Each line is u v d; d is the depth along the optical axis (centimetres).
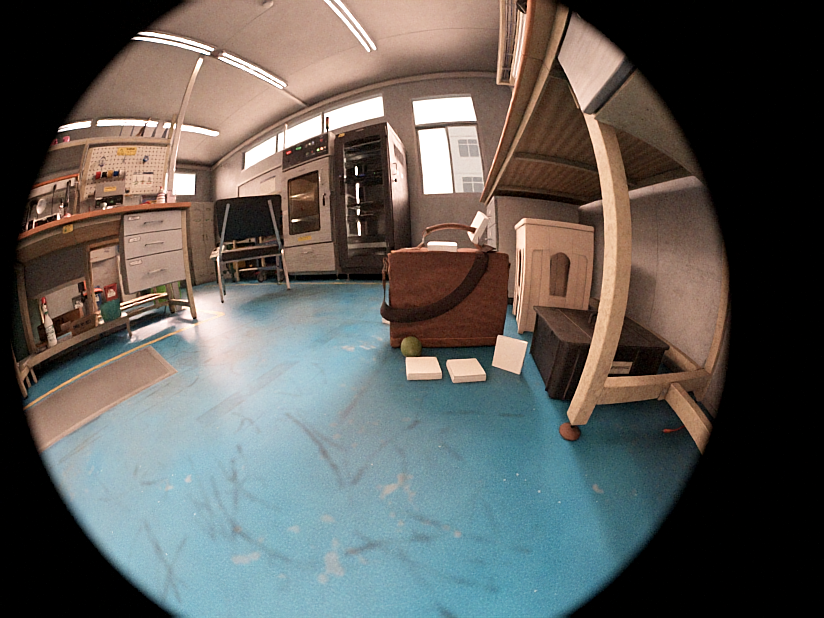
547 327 43.9
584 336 33.4
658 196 23.0
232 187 370.0
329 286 205.6
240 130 281.1
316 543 17.0
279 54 123.9
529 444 28.5
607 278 20.1
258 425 38.7
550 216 91.6
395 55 149.9
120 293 238.6
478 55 122.8
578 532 9.2
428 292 65.7
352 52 143.1
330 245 230.5
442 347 70.8
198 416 38.1
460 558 13.4
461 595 8.2
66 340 37.4
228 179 370.0
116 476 13.2
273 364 64.7
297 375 58.6
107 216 51.0
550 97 20.3
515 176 77.0
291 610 6.7
